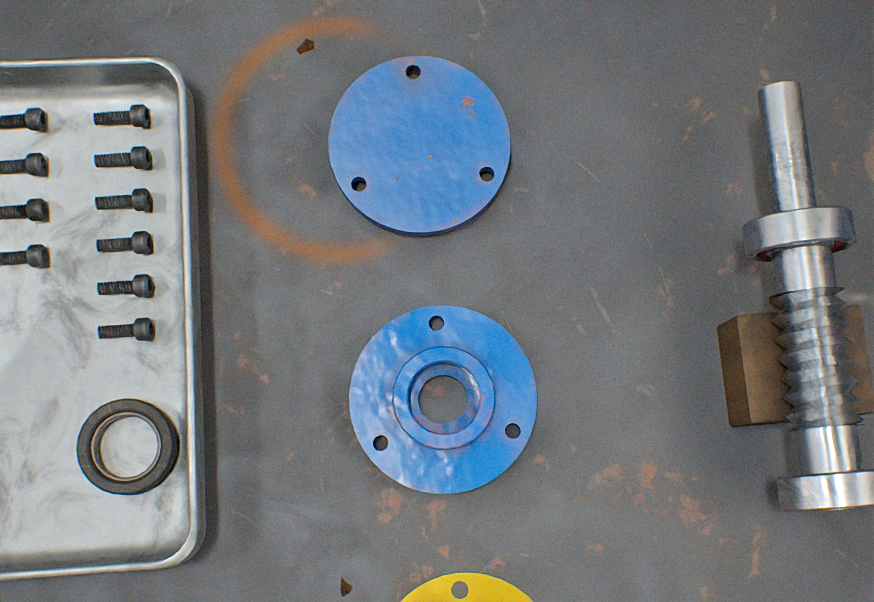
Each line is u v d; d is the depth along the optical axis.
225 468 0.420
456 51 0.447
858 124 0.450
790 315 0.397
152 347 0.421
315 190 0.436
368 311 0.431
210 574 0.414
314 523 0.419
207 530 0.417
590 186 0.441
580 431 0.428
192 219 0.413
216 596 0.413
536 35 0.449
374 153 0.430
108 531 0.411
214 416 0.422
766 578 0.423
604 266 0.437
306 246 0.433
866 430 0.432
